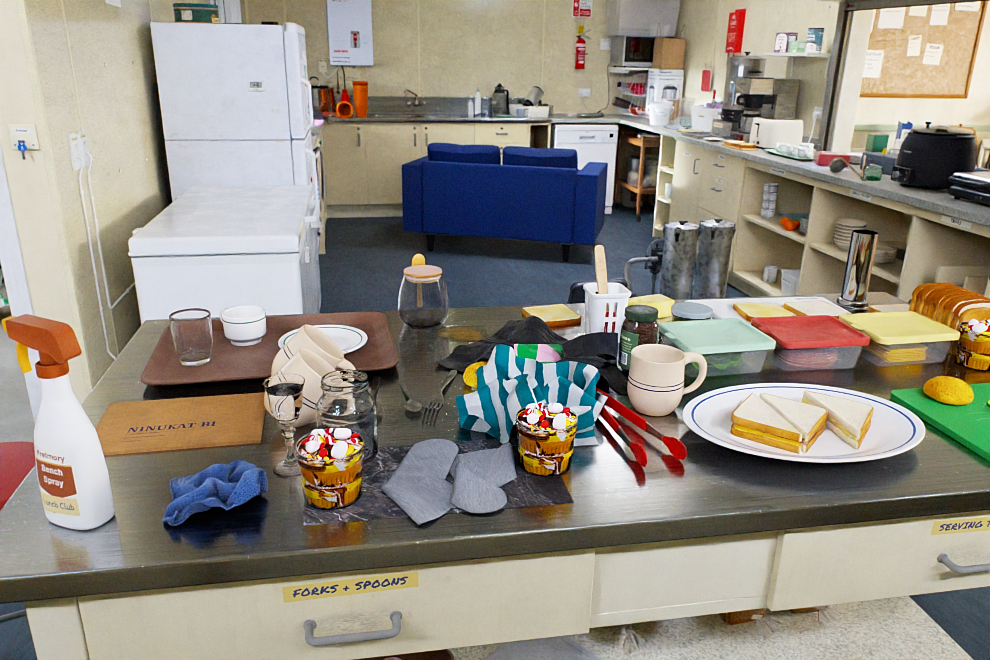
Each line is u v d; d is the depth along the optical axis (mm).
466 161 5704
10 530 939
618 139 7557
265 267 2697
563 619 1057
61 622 942
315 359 1231
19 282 2432
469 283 5165
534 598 1036
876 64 5973
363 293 4908
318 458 970
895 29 5905
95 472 928
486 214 5730
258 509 992
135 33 3322
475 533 952
